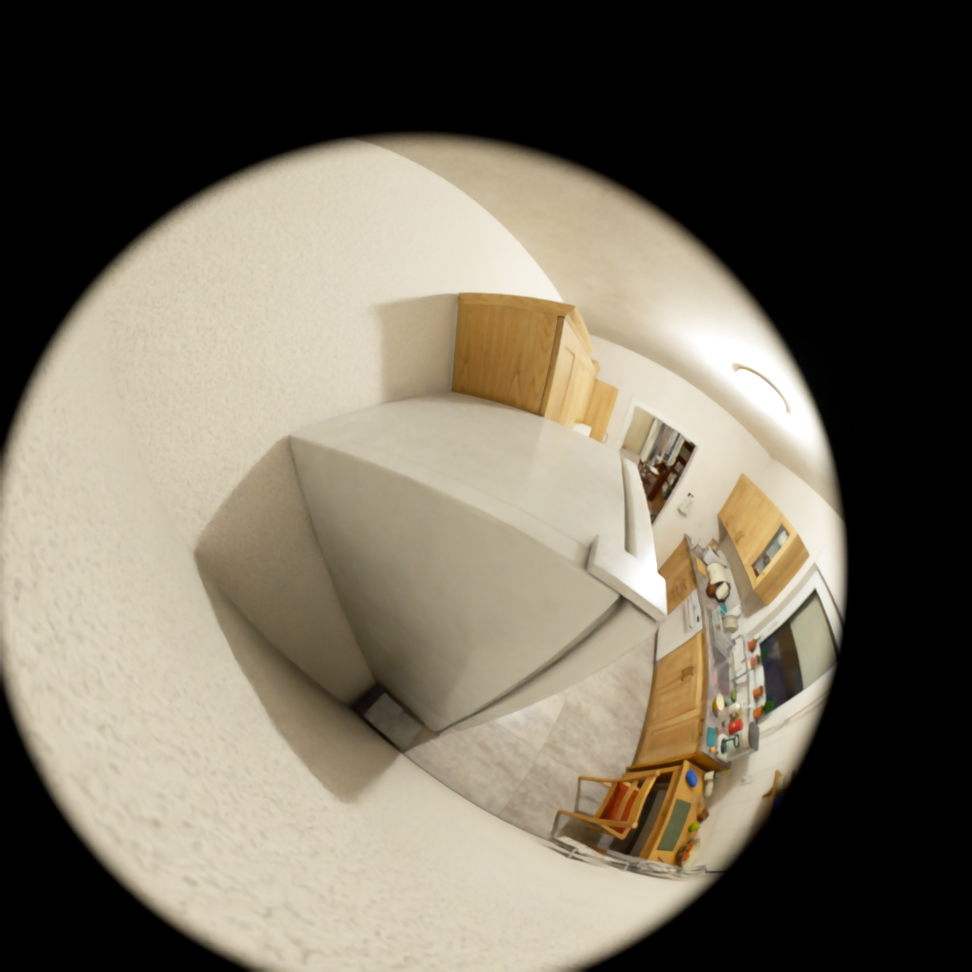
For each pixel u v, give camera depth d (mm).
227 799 54
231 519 409
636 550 222
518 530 221
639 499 313
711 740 499
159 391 164
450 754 1468
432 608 419
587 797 1084
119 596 70
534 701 378
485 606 318
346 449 331
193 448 273
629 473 393
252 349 249
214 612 281
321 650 945
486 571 279
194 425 252
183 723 70
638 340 914
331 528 512
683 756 653
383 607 580
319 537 603
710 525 1621
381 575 478
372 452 322
